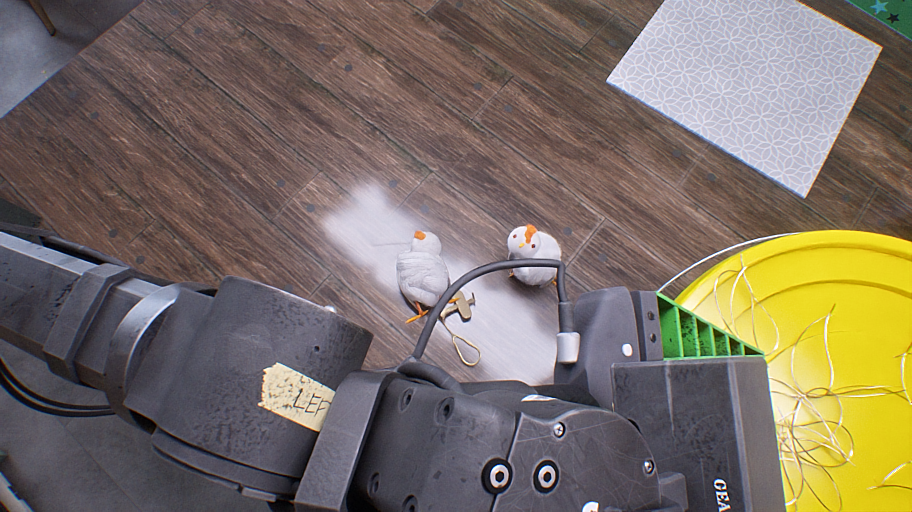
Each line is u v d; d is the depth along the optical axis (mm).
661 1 909
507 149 817
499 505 135
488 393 186
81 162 801
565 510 144
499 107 839
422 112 834
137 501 1474
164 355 177
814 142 824
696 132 826
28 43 1943
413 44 874
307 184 794
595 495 150
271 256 759
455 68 860
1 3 2000
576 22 892
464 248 767
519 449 139
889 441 339
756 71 863
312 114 831
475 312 739
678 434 184
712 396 177
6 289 227
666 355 291
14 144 809
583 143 822
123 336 179
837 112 842
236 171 799
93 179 792
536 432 142
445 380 173
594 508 149
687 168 811
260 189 791
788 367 351
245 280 171
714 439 175
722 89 851
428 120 830
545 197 793
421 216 781
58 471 1493
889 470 333
